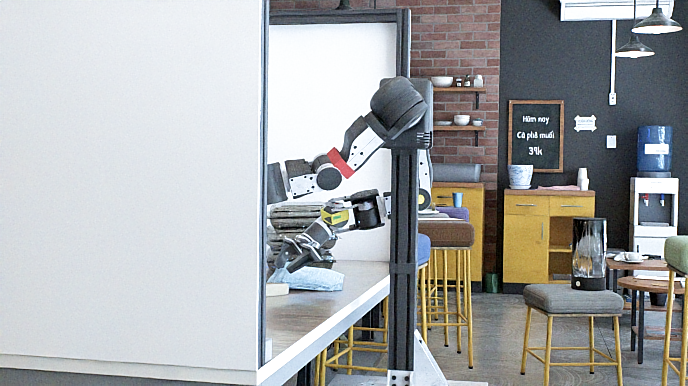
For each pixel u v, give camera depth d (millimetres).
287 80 2967
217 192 1363
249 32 1345
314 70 2945
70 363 1434
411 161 2044
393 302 2051
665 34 7032
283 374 1538
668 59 7033
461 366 4475
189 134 1371
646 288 4508
